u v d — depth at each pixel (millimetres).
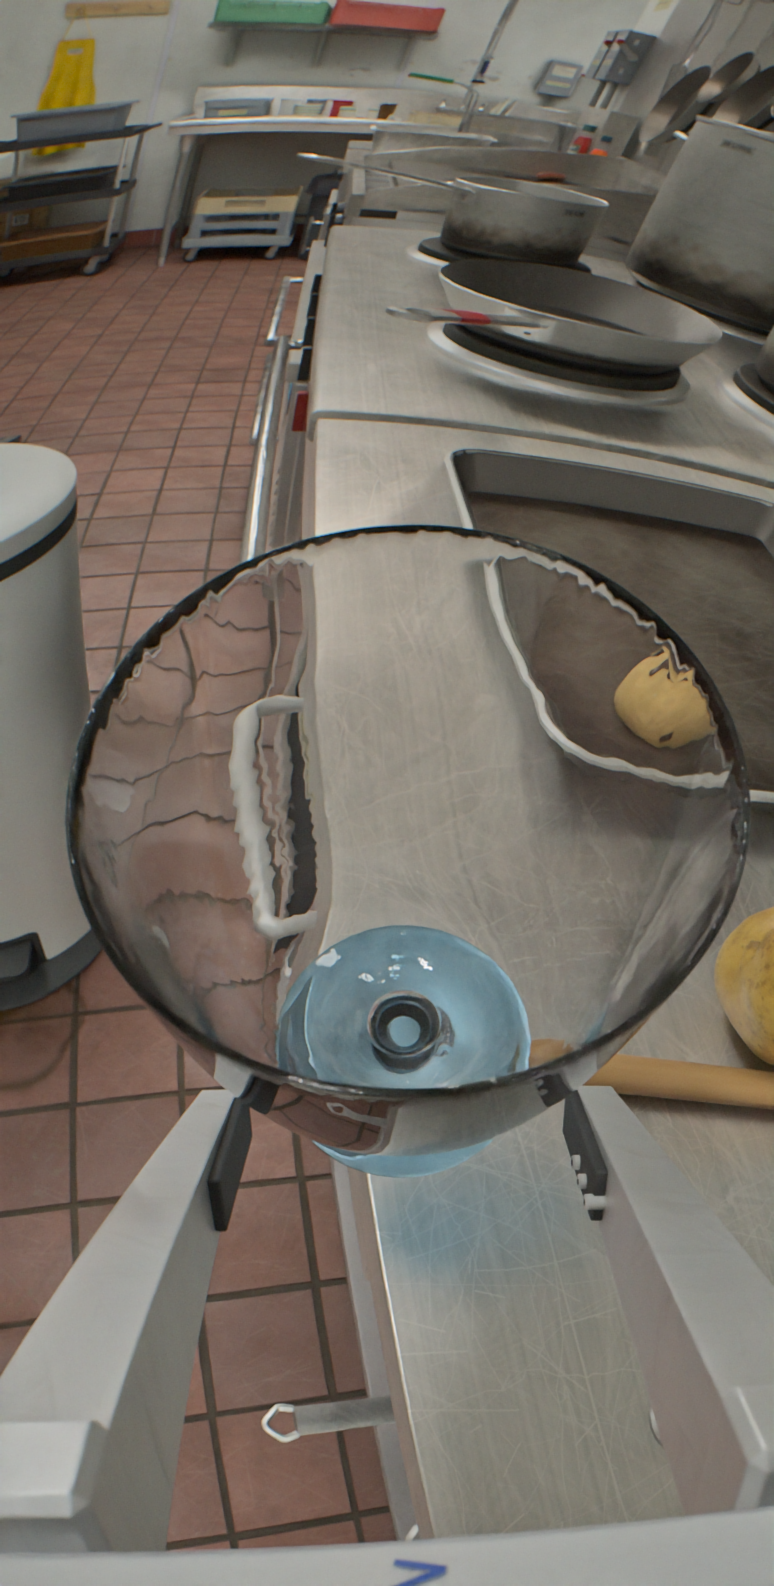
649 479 465
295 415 566
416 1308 274
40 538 593
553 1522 267
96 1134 1088
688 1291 114
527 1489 268
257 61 1216
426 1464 260
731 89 788
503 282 532
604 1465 279
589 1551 72
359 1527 1064
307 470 716
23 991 1093
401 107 1788
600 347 501
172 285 2023
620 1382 290
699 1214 131
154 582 1424
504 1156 301
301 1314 1120
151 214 1984
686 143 531
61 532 621
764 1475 86
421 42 1377
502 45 1500
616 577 441
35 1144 1052
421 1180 288
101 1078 1113
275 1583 65
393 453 429
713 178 551
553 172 1122
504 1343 280
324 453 409
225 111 1371
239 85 1336
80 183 1370
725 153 514
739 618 465
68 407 1550
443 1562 69
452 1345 274
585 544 445
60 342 1674
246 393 1786
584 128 1129
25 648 687
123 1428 84
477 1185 294
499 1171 298
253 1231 1130
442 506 420
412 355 499
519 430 491
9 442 608
